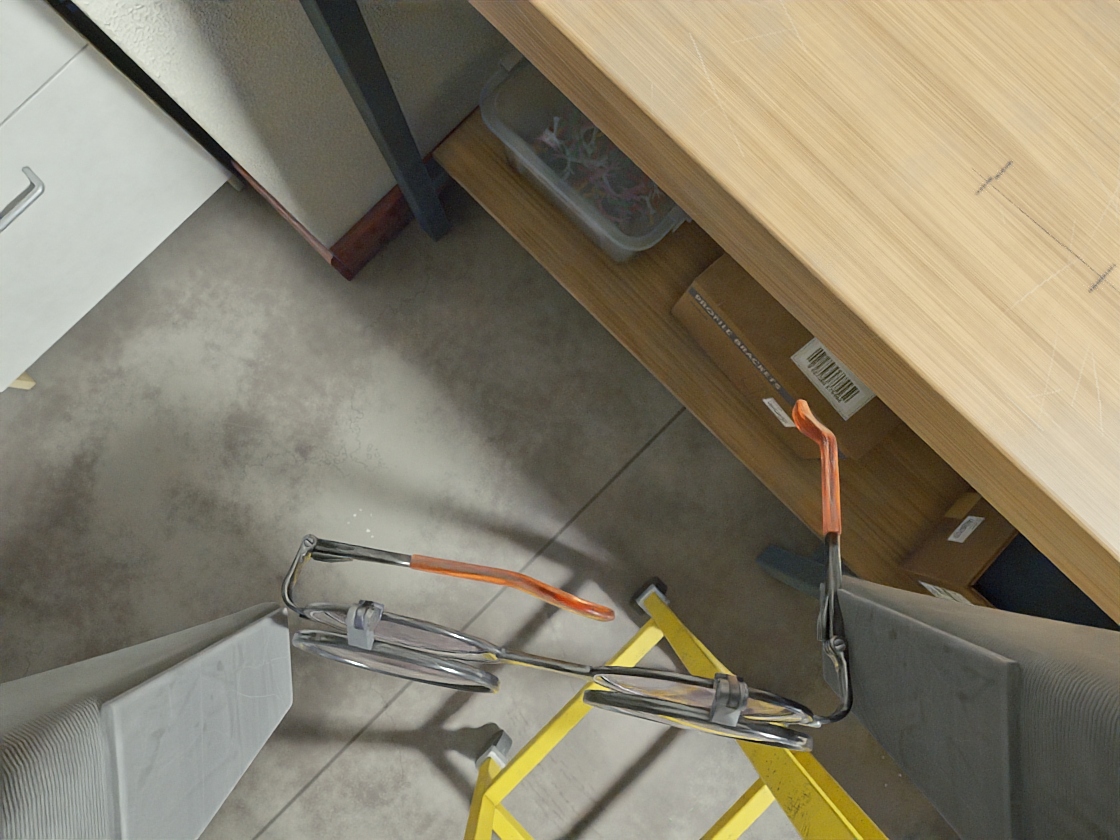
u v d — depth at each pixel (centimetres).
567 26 21.2
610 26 21.1
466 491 110.1
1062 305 20.4
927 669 7.0
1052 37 20.9
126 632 109.5
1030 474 20.1
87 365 112.4
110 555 110.4
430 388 111.3
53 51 71.7
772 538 108.8
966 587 74.8
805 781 40.6
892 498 89.4
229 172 105.7
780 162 20.8
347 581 109.5
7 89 71.1
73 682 6.2
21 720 5.3
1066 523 20.6
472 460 110.4
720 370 90.8
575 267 92.0
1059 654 5.6
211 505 110.6
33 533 110.8
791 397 76.2
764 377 78.8
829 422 74.3
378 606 7.5
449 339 111.7
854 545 89.1
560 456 110.2
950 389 20.3
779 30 21.0
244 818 107.4
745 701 6.7
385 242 111.6
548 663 8.5
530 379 111.1
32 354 103.7
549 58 23.3
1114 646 5.7
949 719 6.6
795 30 21.0
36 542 110.7
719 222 22.8
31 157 78.9
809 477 89.7
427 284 112.4
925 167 20.7
